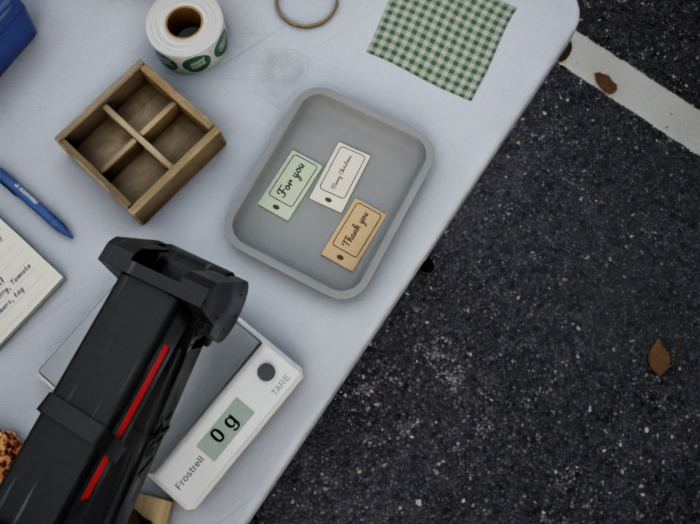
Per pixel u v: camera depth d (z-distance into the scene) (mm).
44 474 479
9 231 803
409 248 797
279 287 790
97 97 808
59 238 809
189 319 553
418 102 839
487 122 831
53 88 855
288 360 744
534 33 858
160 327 511
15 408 764
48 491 476
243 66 856
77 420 487
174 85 852
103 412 492
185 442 723
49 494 476
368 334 776
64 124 843
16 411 764
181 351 581
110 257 520
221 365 734
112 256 520
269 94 846
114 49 866
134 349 505
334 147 824
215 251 801
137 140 800
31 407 764
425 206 808
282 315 782
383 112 837
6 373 774
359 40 861
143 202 775
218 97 847
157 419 587
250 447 749
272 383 735
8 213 818
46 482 478
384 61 853
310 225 802
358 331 776
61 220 814
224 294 554
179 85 852
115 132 831
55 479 478
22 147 838
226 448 720
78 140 821
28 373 773
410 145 817
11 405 765
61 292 794
